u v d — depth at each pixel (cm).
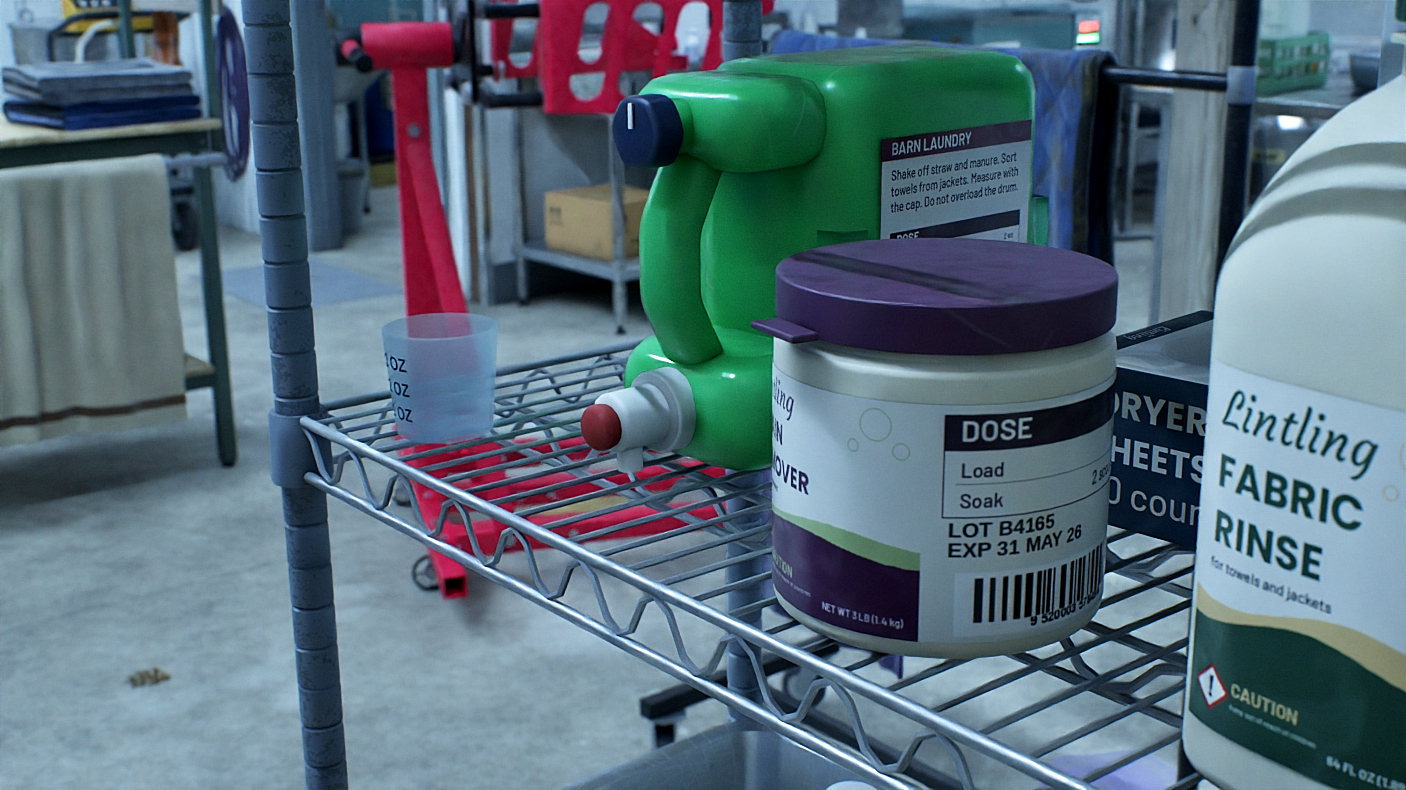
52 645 329.9
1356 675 48.3
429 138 354.7
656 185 83.1
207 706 303.7
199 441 457.8
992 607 62.4
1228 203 192.8
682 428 83.7
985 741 57.1
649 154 79.8
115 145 400.6
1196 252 413.2
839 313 61.2
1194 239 413.0
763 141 80.1
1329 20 844.7
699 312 83.3
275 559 373.0
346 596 352.2
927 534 61.7
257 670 318.0
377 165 882.8
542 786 274.6
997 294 61.0
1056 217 210.1
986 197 89.2
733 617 67.4
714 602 347.2
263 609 346.0
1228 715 52.4
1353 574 47.8
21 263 377.2
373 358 542.2
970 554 61.8
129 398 399.3
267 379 518.7
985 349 59.8
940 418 60.4
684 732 292.2
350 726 295.6
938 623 62.5
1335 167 47.6
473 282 617.1
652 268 83.0
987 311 59.4
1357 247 46.3
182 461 441.1
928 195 86.1
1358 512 47.3
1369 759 48.5
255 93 90.4
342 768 102.0
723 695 68.2
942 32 670.9
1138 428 75.0
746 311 88.8
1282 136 788.4
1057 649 323.5
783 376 64.6
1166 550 74.9
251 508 405.4
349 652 325.4
